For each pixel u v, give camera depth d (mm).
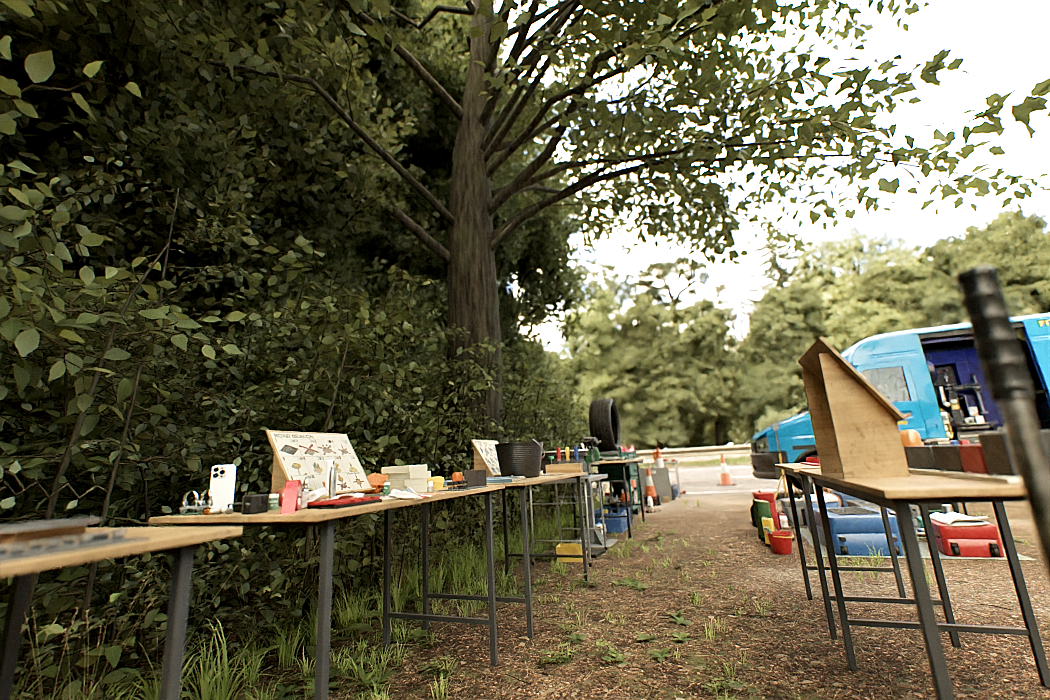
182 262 4521
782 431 7859
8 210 1402
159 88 4174
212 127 3898
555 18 5984
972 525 3487
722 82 4158
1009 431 676
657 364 38101
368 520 2992
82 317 1755
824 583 2202
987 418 7773
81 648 1751
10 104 3394
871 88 4211
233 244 4007
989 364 692
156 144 3917
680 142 5082
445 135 8935
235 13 5027
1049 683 1639
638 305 36172
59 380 2238
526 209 5861
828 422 1747
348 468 2114
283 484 1845
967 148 4091
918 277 36172
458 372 4855
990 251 38656
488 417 5138
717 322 36139
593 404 5654
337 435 2209
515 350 9906
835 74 3570
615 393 34333
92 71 1384
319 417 3407
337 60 5677
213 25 4836
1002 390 679
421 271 8806
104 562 1797
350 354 3671
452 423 5079
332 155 5066
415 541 3292
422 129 8369
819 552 2232
